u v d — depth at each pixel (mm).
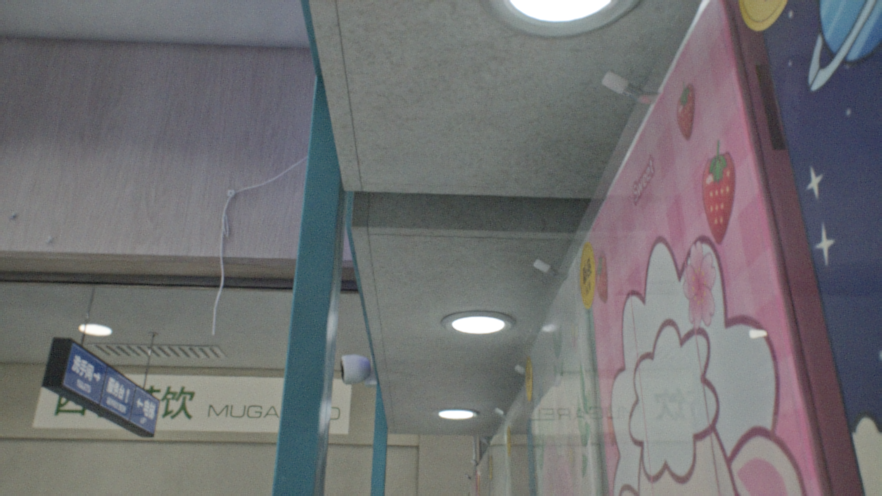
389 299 848
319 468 541
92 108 1960
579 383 388
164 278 1869
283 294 4751
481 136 532
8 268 1847
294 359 557
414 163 568
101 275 1866
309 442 533
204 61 2033
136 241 1812
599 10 409
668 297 253
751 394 189
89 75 2001
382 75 469
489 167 572
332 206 610
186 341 5745
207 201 1862
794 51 169
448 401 1333
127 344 5823
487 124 518
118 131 1935
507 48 444
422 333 964
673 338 247
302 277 584
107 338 5703
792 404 169
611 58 451
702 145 224
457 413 1414
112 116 1952
